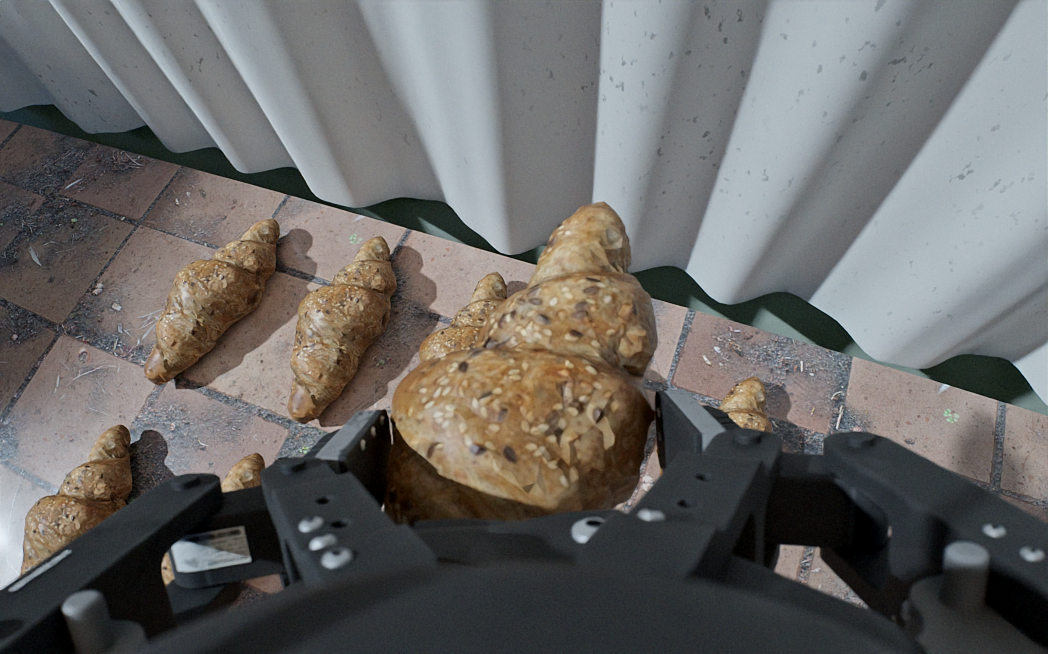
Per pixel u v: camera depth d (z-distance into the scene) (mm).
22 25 464
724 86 310
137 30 414
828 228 386
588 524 83
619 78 319
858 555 101
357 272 456
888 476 89
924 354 417
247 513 106
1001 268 312
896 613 85
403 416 144
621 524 68
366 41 373
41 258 529
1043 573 59
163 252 523
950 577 67
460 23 306
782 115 303
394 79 400
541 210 458
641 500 79
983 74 249
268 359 471
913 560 81
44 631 65
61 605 69
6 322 500
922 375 553
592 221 174
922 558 79
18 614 66
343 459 121
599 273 163
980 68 248
